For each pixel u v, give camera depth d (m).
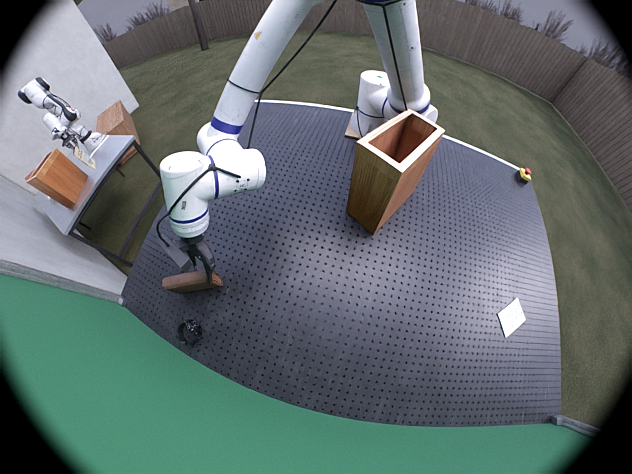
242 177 0.426
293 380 0.495
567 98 2.848
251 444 0.222
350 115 1.029
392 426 0.396
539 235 0.675
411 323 0.564
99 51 1.729
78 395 0.127
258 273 0.652
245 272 0.654
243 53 0.346
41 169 0.579
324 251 0.685
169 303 0.592
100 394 0.154
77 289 0.382
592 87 2.100
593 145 2.272
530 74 3.231
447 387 0.450
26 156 1.292
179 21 4.544
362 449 0.272
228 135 0.459
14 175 1.194
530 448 0.211
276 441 0.253
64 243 0.847
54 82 1.332
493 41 3.110
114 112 1.914
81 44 1.432
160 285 0.621
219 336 0.552
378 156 0.447
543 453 0.184
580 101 2.474
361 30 4.372
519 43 2.785
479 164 0.879
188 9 4.150
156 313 0.570
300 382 0.492
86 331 0.264
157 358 0.376
